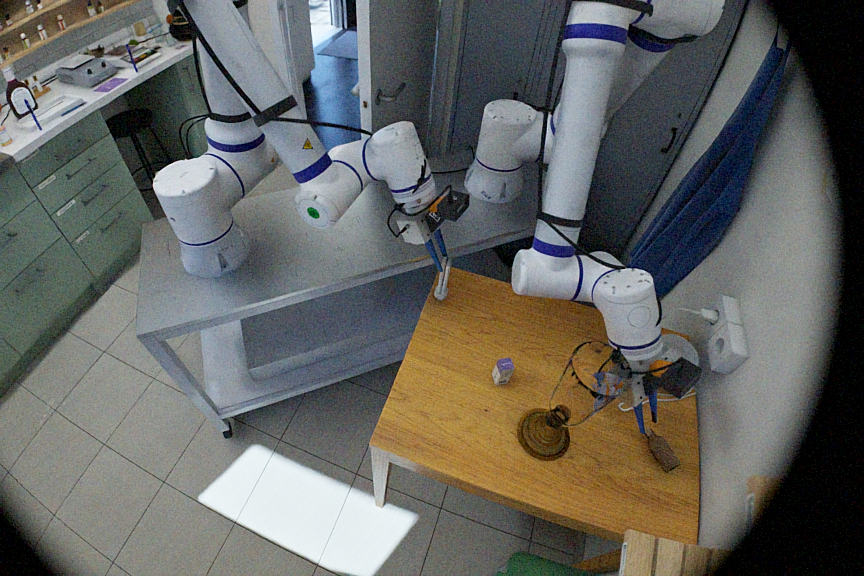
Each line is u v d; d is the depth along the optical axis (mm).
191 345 1841
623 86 843
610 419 876
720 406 801
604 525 725
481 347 1010
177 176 969
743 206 923
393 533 1329
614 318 720
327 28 4894
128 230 2073
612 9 621
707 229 1062
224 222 1057
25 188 1492
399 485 1441
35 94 1744
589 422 873
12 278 1526
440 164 1489
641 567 503
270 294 1075
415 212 908
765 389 668
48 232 1642
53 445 1489
